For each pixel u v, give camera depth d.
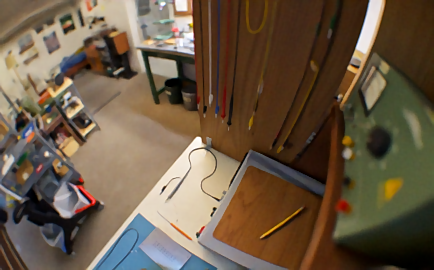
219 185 0.567
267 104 0.371
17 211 0.402
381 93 0.107
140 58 2.562
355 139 0.159
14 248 0.682
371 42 0.132
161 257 0.407
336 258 0.105
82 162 1.563
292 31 0.216
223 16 0.265
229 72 0.368
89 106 2.243
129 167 1.525
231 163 0.622
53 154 0.993
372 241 0.072
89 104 2.280
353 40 0.152
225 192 0.437
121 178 1.447
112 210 1.240
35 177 0.898
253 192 0.402
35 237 0.906
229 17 0.261
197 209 0.515
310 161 0.401
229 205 0.384
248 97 0.390
